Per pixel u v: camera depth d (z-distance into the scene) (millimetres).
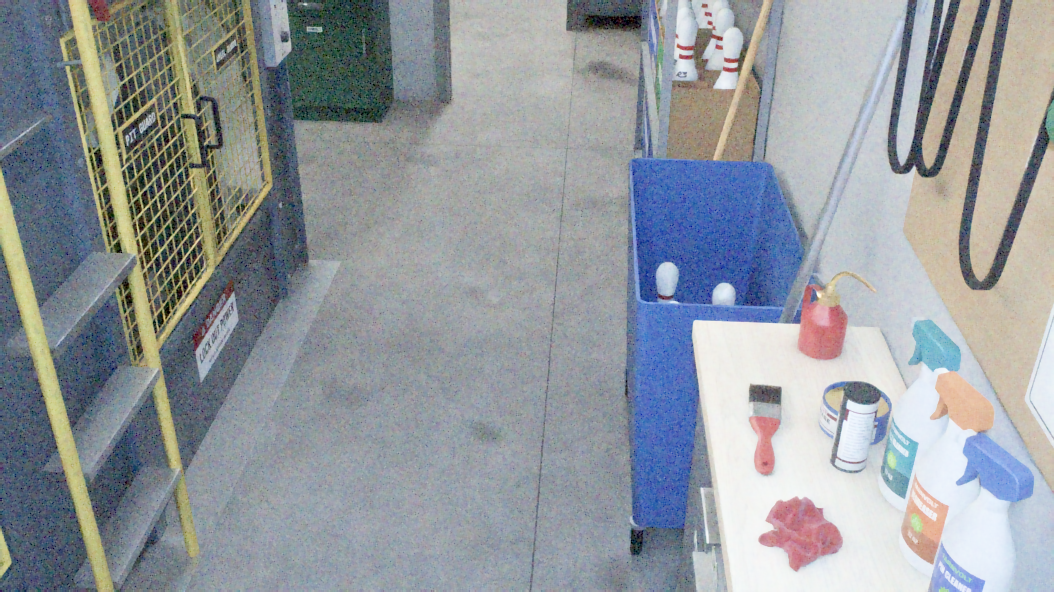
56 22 2034
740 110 3173
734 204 2929
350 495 2807
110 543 2229
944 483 1267
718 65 3518
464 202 4477
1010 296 1279
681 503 2482
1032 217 1224
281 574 2549
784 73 2911
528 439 3031
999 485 1124
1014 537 1281
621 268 3964
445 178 4702
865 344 1824
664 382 2289
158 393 2345
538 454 2970
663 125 3146
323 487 2835
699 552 1727
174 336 2689
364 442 3010
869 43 2035
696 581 1670
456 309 3681
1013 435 1296
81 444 2064
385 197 4513
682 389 2297
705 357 1782
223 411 3134
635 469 2446
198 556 2599
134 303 2227
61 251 2153
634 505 2511
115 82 2451
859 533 1404
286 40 3415
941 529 1289
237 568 2565
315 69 5128
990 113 1263
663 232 2981
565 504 2785
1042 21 1217
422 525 2707
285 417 3111
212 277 2960
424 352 3433
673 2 2959
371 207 4422
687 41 3371
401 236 4183
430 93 5615
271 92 3540
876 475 1511
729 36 3232
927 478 1289
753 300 2934
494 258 4024
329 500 2788
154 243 3839
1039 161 1124
